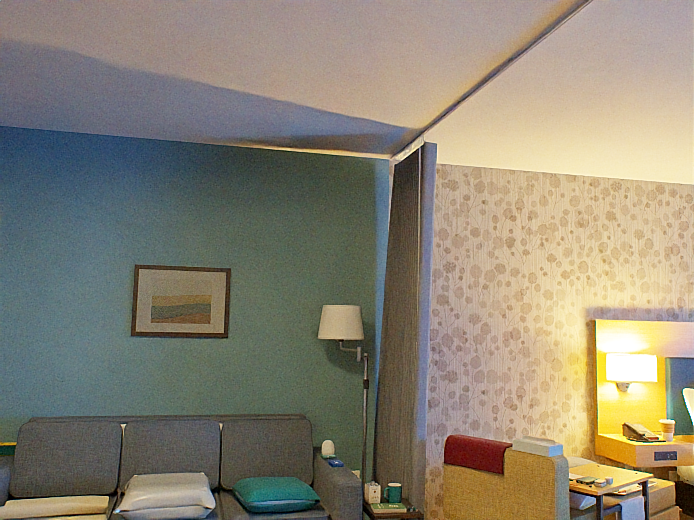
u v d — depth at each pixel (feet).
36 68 10.047
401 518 12.121
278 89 10.685
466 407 14.895
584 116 11.703
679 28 8.235
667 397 15.853
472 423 14.893
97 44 9.107
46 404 12.841
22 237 13.026
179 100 11.340
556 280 15.746
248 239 14.084
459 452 11.734
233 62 9.615
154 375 13.365
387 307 14.450
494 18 8.062
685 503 15.086
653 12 7.834
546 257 15.741
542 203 15.855
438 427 14.693
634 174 15.987
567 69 9.599
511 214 15.630
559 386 15.497
